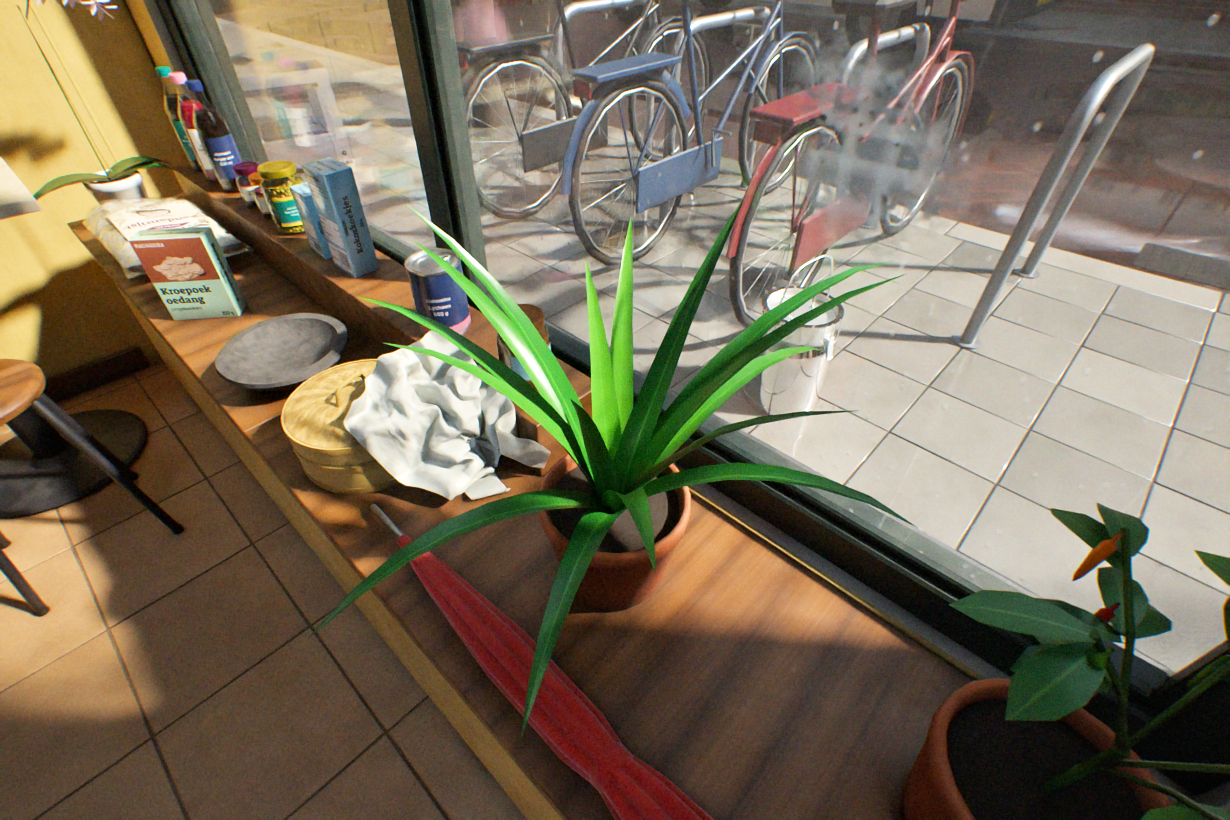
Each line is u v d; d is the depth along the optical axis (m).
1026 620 0.310
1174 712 0.363
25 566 1.393
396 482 0.840
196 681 1.185
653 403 0.610
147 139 1.713
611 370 0.610
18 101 1.501
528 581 0.725
